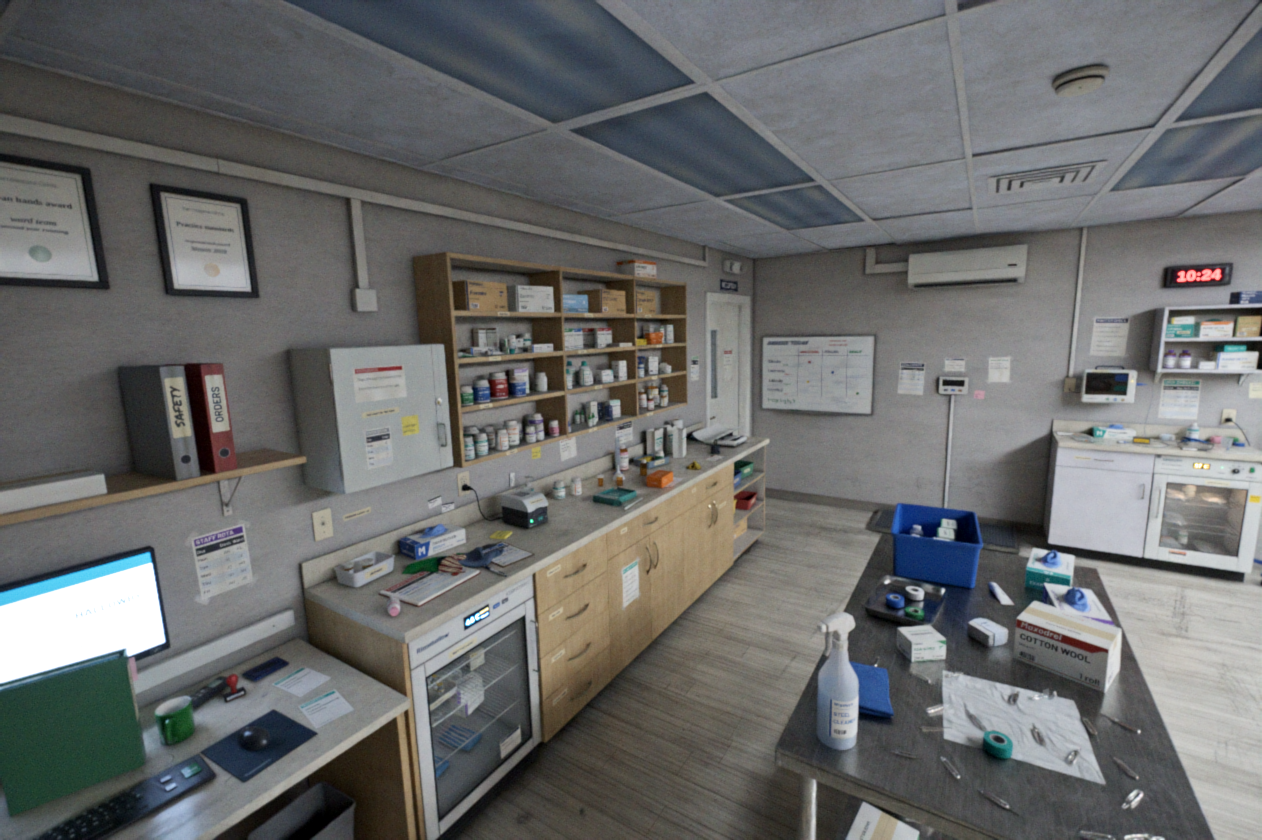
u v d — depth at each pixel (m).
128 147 1.548
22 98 1.392
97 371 1.541
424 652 1.813
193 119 1.688
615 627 2.771
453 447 2.388
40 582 1.400
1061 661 1.446
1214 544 3.792
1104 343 4.308
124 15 1.206
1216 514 3.766
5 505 1.247
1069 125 2.065
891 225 4.032
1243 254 3.841
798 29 1.334
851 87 1.669
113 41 1.309
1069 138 2.216
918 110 1.863
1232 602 3.540
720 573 3.895
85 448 1.530
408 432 2.075
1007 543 4.429
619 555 2.761
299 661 1.883
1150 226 4.074
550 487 3.175
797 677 2.898
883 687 1.395
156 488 1.453
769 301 5.689
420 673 1.806
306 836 1.875
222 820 1.268
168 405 1.470
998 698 1.372
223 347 1.792
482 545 2.415
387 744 1.743
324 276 2.049
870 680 1.423
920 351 5.007
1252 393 3.911
